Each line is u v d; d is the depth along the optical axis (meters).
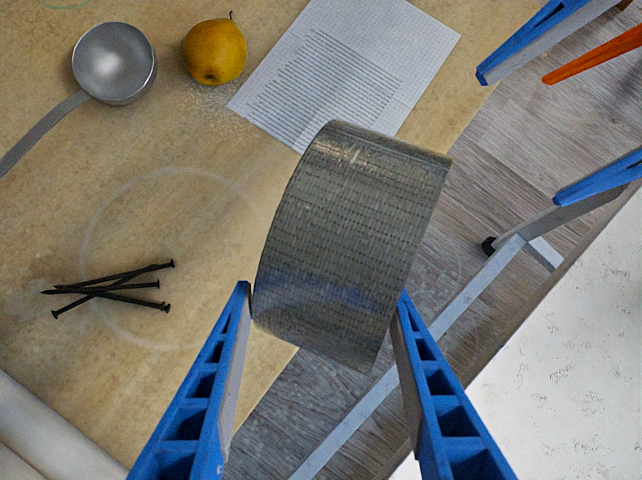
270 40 0.565
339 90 0.558
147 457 0.120
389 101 0.562
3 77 0.520
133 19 0.552
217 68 0.494
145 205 0.504
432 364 0.149
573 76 1.562
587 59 1.401
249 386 0.474
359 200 0.165
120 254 0.490
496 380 0.603
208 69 0.494
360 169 0.171
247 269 0.500
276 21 0.571
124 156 0.514
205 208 0.510
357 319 0.167
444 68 0.581
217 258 0.500
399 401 1.270
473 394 0.596
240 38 0.505
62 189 0.499
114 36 0.515
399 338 0.163
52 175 0.501
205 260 0.498
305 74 0.558
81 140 0.513
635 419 0.610
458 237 1.393
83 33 0.542
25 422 0.399
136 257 0.491
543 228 1.102
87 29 0.543
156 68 0.503
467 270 1.373
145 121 0.526
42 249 0.483
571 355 0.621
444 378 0.145
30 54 0.529
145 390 0.463
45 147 0.507
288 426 1.227
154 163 0.516
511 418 0.594
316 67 0.562
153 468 0.122
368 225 0.163
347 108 0.554
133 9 0.555
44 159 0.504
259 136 0.536
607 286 0.648
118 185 0.506
